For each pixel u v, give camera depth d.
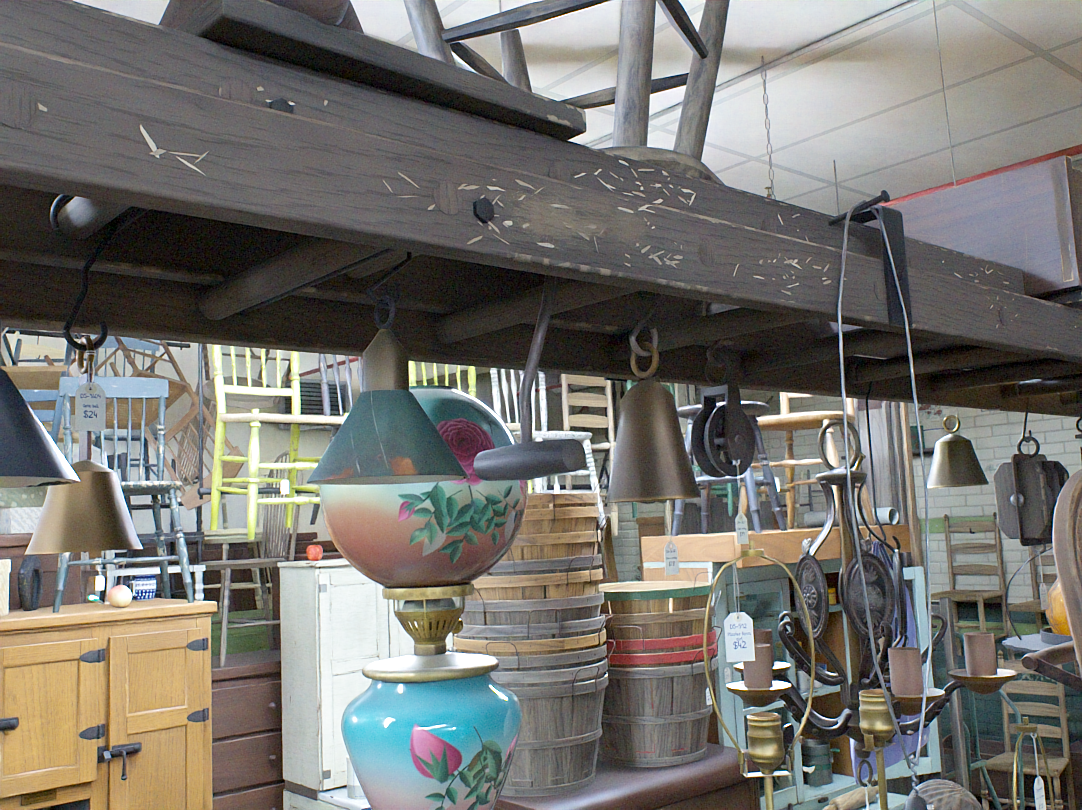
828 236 1.097
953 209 1.492
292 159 0.646
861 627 1.340
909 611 1.709
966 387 1.874
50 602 4.041
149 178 0.585
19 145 0.541
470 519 1.143
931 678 4.079
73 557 4.108
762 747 1.059
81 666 3.394
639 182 0.910
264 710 4.586
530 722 2.897
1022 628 6.650
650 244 0.857
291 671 4.466
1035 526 1.986
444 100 0.771
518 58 1.297
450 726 1.118
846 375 1.731
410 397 0.759
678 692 3.195
